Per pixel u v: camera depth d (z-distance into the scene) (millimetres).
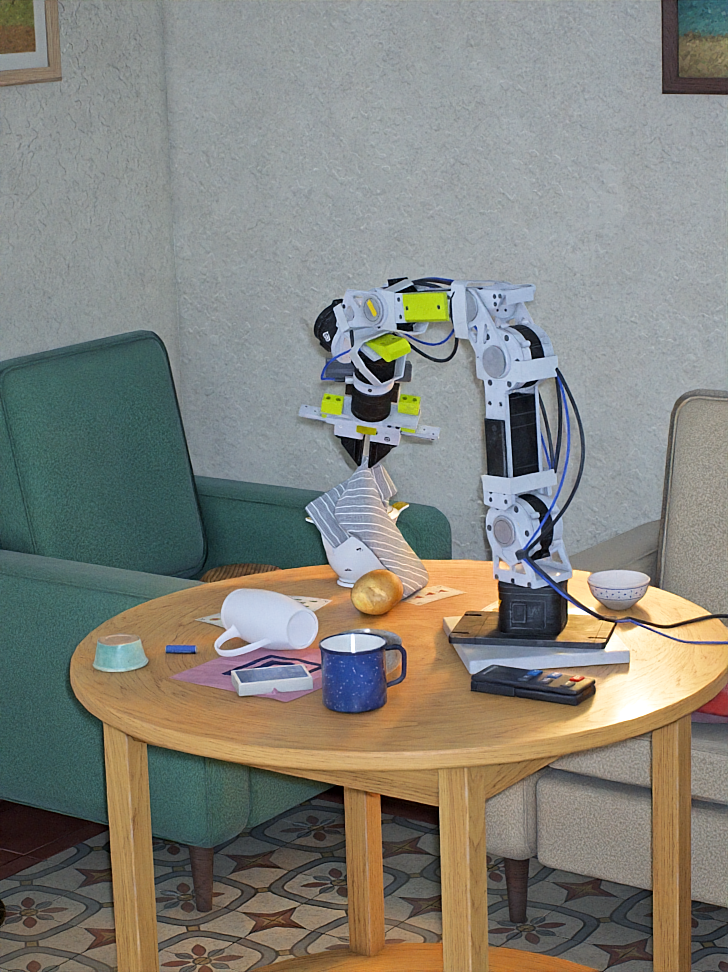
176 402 4765
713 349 4342
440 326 4686
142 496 4617
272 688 2985
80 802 4223
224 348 5021
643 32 4295
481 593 3425
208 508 4803
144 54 4901
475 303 3067
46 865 4421
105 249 4864
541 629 3104
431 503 4786
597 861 3902
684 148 4294
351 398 3371
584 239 4454
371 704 2901
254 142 4863
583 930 4048
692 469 4119
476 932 2864
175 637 3254
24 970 3961
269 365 4959
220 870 4369
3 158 4592
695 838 3782
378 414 3326
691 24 4229
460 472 4729
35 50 4625
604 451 4523
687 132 4284
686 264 4339
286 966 3645
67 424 4449
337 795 4739
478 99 4528
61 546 4423
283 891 4261
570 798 3909
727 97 4224
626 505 4519
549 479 3124
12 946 4060
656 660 3076
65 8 4691
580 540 4595
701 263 4321
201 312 5038
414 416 3350
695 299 4343
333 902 4204
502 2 4454
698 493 4112
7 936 4102
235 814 4105
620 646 3079
